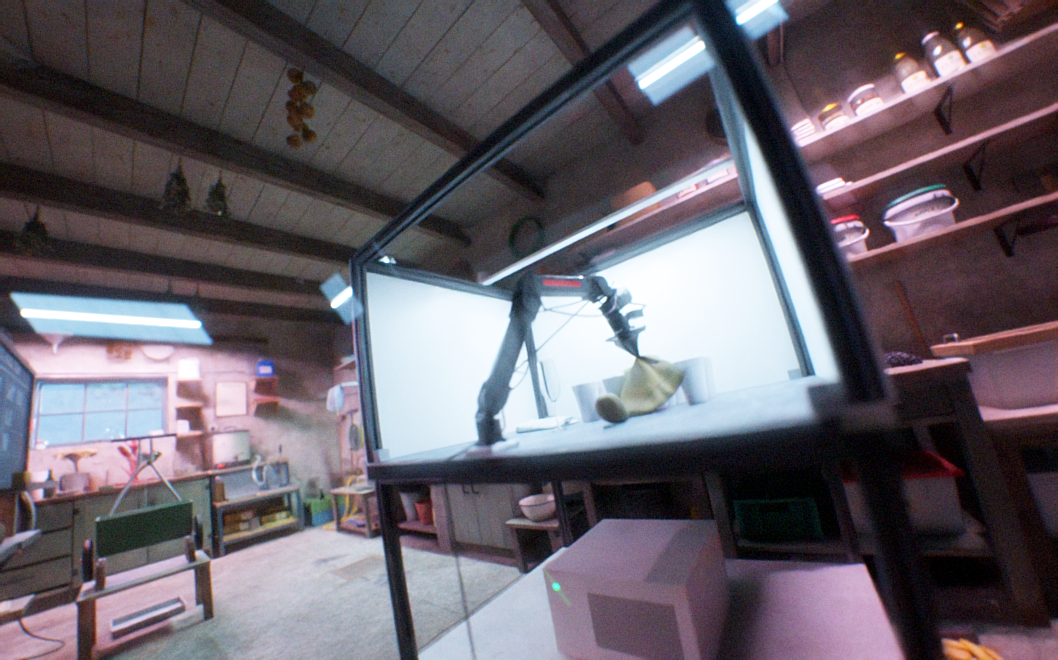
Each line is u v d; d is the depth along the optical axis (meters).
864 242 1.529
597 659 0.811
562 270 2.584
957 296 1.323
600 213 2.167
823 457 0.385
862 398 0.365
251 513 3.433
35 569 2.160
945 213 1.211
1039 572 0.841
